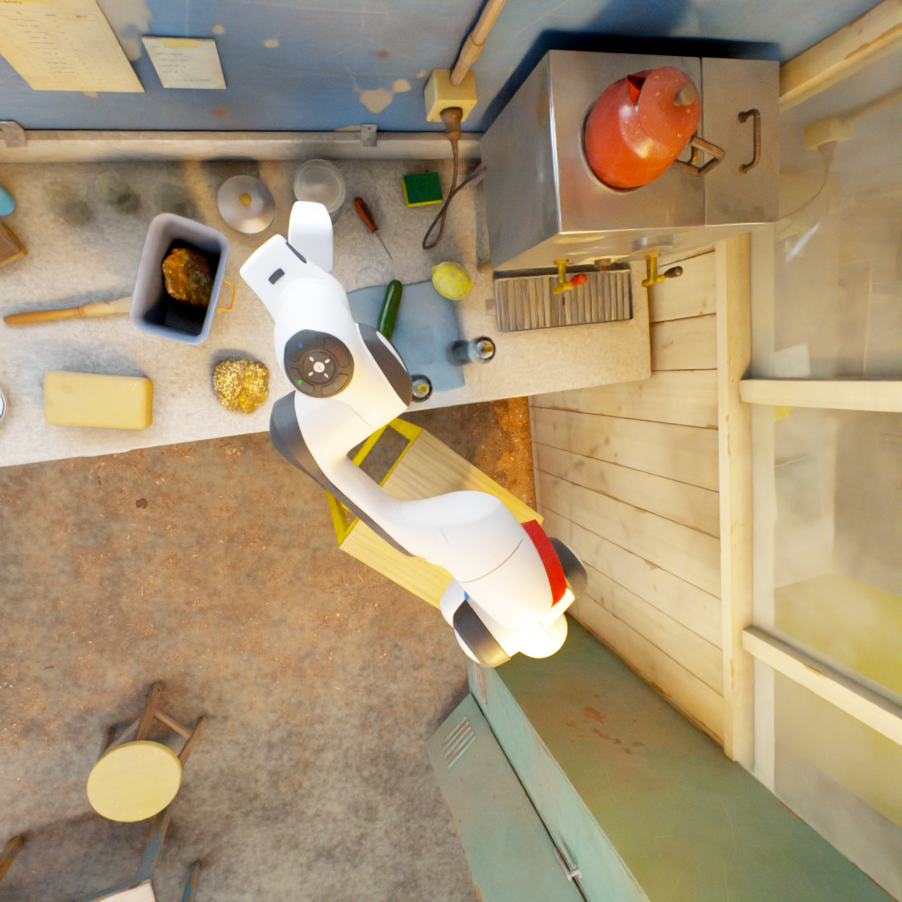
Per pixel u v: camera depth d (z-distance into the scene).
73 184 0.975
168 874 2.076
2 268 0.963
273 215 1.020
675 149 0.721
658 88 0.673
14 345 0.984
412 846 2.369
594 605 1.918
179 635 1.962
